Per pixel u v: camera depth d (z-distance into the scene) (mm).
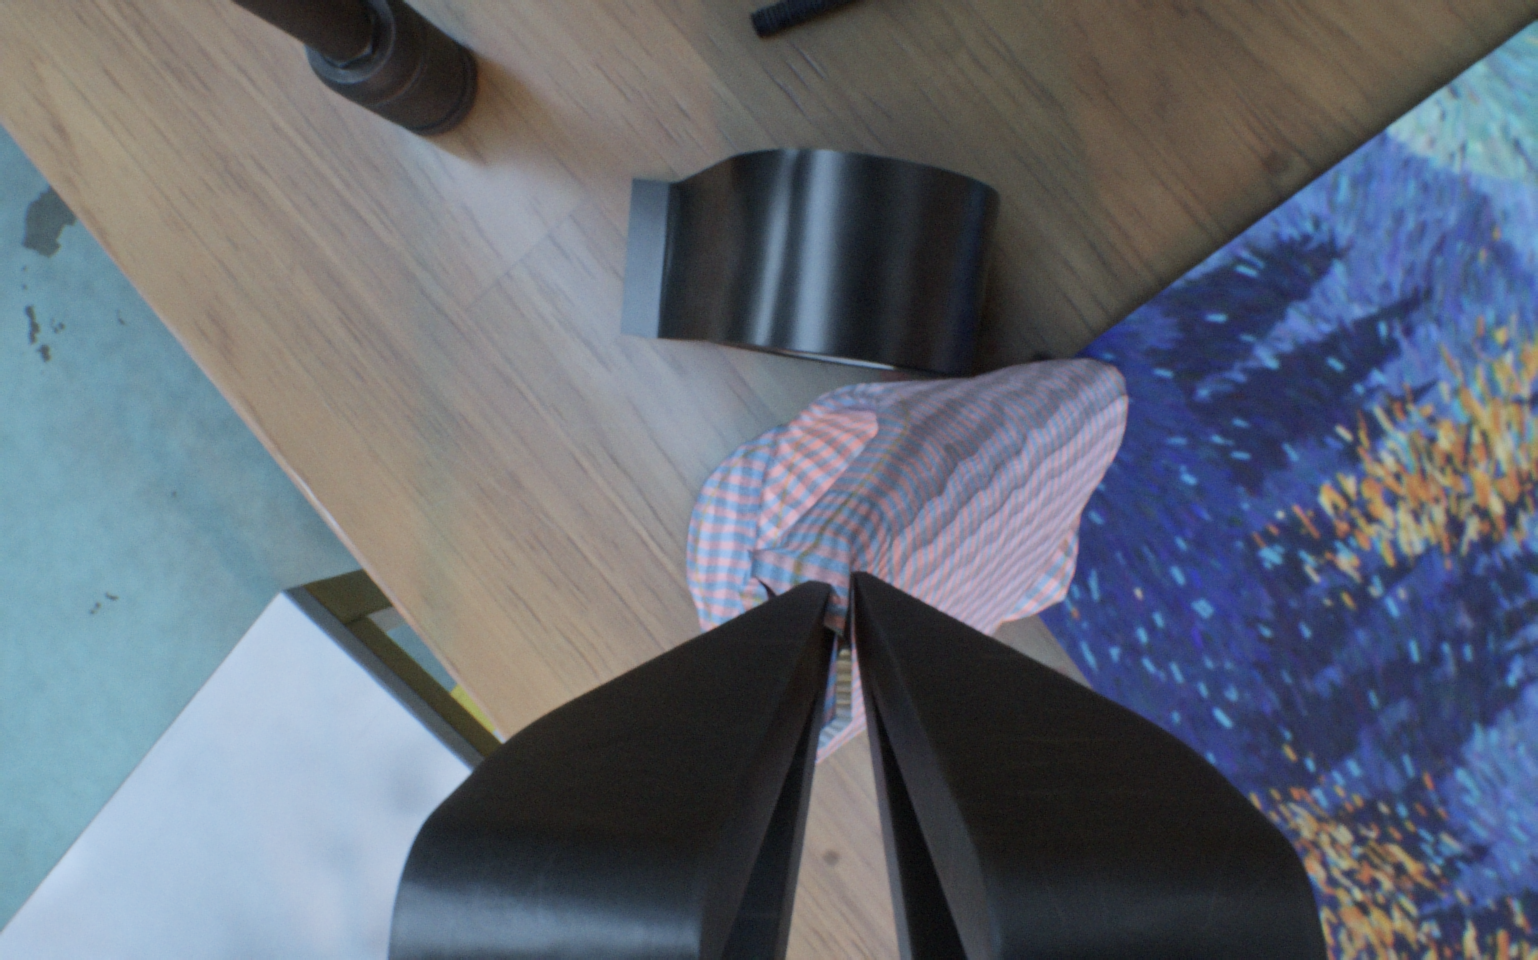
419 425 305
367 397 307
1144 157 271
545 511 301
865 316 226
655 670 105
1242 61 266
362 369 306
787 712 104
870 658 128
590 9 289
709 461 293
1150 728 89
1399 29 260
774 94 283
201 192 310
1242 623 271
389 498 308
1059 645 282
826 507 153
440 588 307
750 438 291
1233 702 273
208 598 1317
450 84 279
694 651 110
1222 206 269
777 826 116
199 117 308
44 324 1324
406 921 71
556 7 290
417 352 303
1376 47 261
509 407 301
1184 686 274
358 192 303
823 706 138
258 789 517
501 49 294
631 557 298
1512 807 264
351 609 537
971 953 75
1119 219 273
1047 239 276
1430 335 260
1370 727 268
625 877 71
